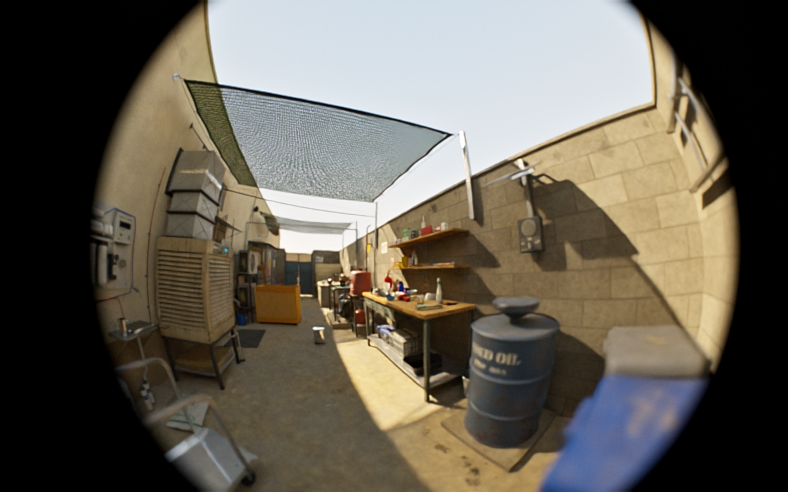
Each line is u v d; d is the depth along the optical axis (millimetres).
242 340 2082
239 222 3257
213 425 435
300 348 2370
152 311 551
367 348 2700
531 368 752
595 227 886
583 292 938
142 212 461
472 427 875
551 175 1161
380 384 1697
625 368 304
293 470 443
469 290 1887
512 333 885
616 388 230
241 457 256
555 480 94
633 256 644
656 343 271
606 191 798
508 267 1511
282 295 3426
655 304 470
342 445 784
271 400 1055
